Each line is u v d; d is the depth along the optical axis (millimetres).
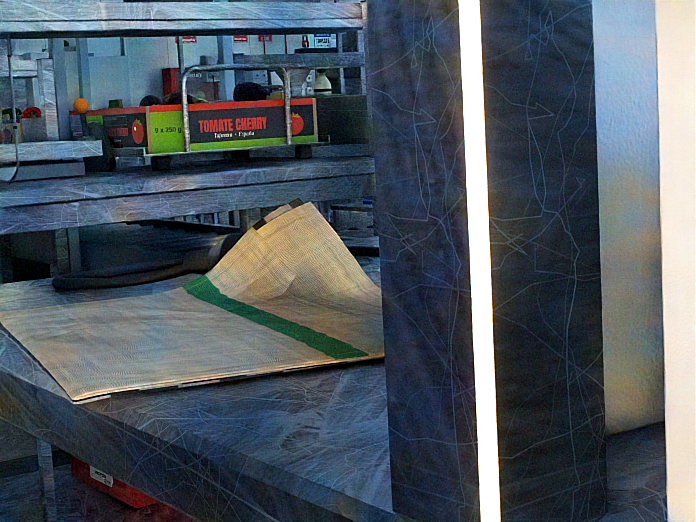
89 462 473
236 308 628
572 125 282
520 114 273
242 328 569
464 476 282
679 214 248
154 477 424
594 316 291
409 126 284
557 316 284
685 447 253
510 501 279
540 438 283
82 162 2413
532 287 279
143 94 14900
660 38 246
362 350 505
